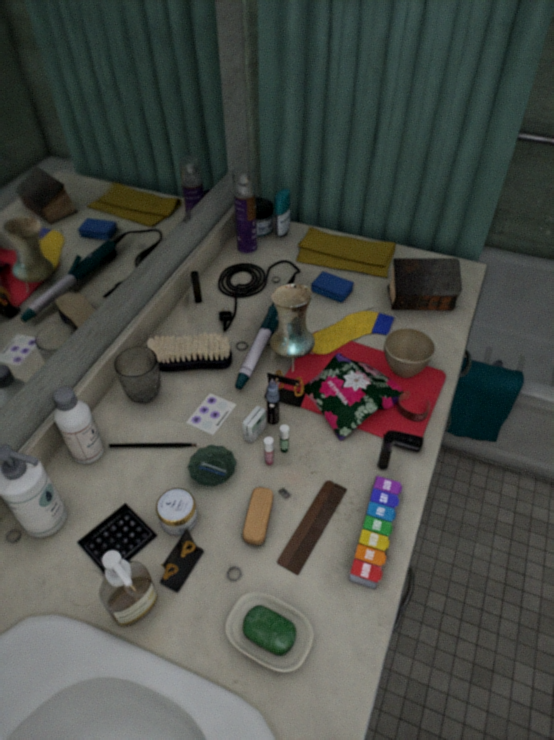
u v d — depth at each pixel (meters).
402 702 1.500
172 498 0.905
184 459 1.014
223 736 0.714
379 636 0.803
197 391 1.125
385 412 1.077
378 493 0.933
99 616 0.827
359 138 1.340
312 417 1.076
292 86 1.318
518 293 2.265
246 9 1.249
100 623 0.820
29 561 0.886
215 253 1.426
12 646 0.791
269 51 1.308
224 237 1.450
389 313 1.279
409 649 1.590
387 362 1.128
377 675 0.769
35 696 0.748
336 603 0.836
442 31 1.121
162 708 0.788
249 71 1.345
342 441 1.037
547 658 1.570
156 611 0.831
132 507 0.949
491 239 2.240
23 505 0.834
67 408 0.910
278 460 1.010
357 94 1.274
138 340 1.189
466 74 1.158
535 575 1.731
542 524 1.847
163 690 0.752
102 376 1.099
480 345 2.324
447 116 1.228
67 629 0.805
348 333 1.231
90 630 0.805
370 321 1.256
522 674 1.543
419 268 1.258
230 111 1.328
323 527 0.916
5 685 0.757
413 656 1.577
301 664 0.779
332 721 0.732
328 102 1.312
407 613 1.658
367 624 0.815
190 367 1.155
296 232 1.508
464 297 1.315
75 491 0.971
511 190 2.078
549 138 1.849
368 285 1.350
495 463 2.004
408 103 1.249
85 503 0.955
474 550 1.789
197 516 0.927
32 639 0.797
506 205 2.123
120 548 0.894
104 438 1.048
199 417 1.078
